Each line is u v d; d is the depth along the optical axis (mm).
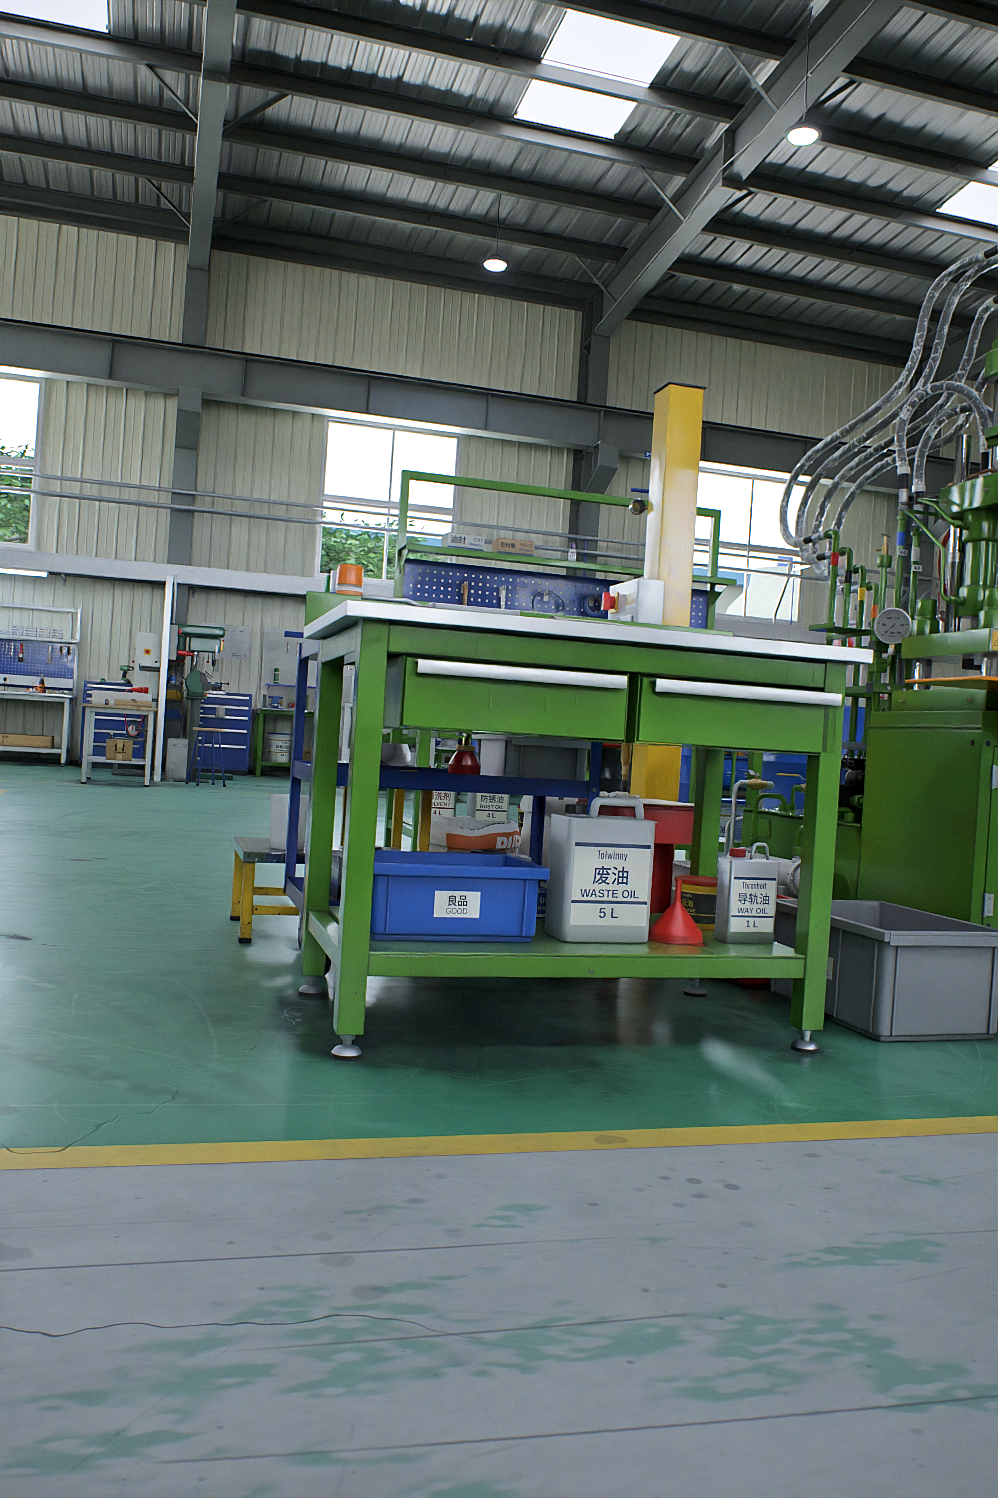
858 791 3555
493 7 10612
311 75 11634
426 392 14656
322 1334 1154
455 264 15222
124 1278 1243
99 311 14171
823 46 10340
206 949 3107
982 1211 1585
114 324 14222
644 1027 2541
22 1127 1677
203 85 10726
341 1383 1068
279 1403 1029
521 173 13209
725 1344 1184
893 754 3234
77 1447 945
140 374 13710
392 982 2843
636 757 3827
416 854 2514
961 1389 1120
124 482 14298
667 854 3419
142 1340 1119
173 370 13812
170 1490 899
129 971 2772
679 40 10940
